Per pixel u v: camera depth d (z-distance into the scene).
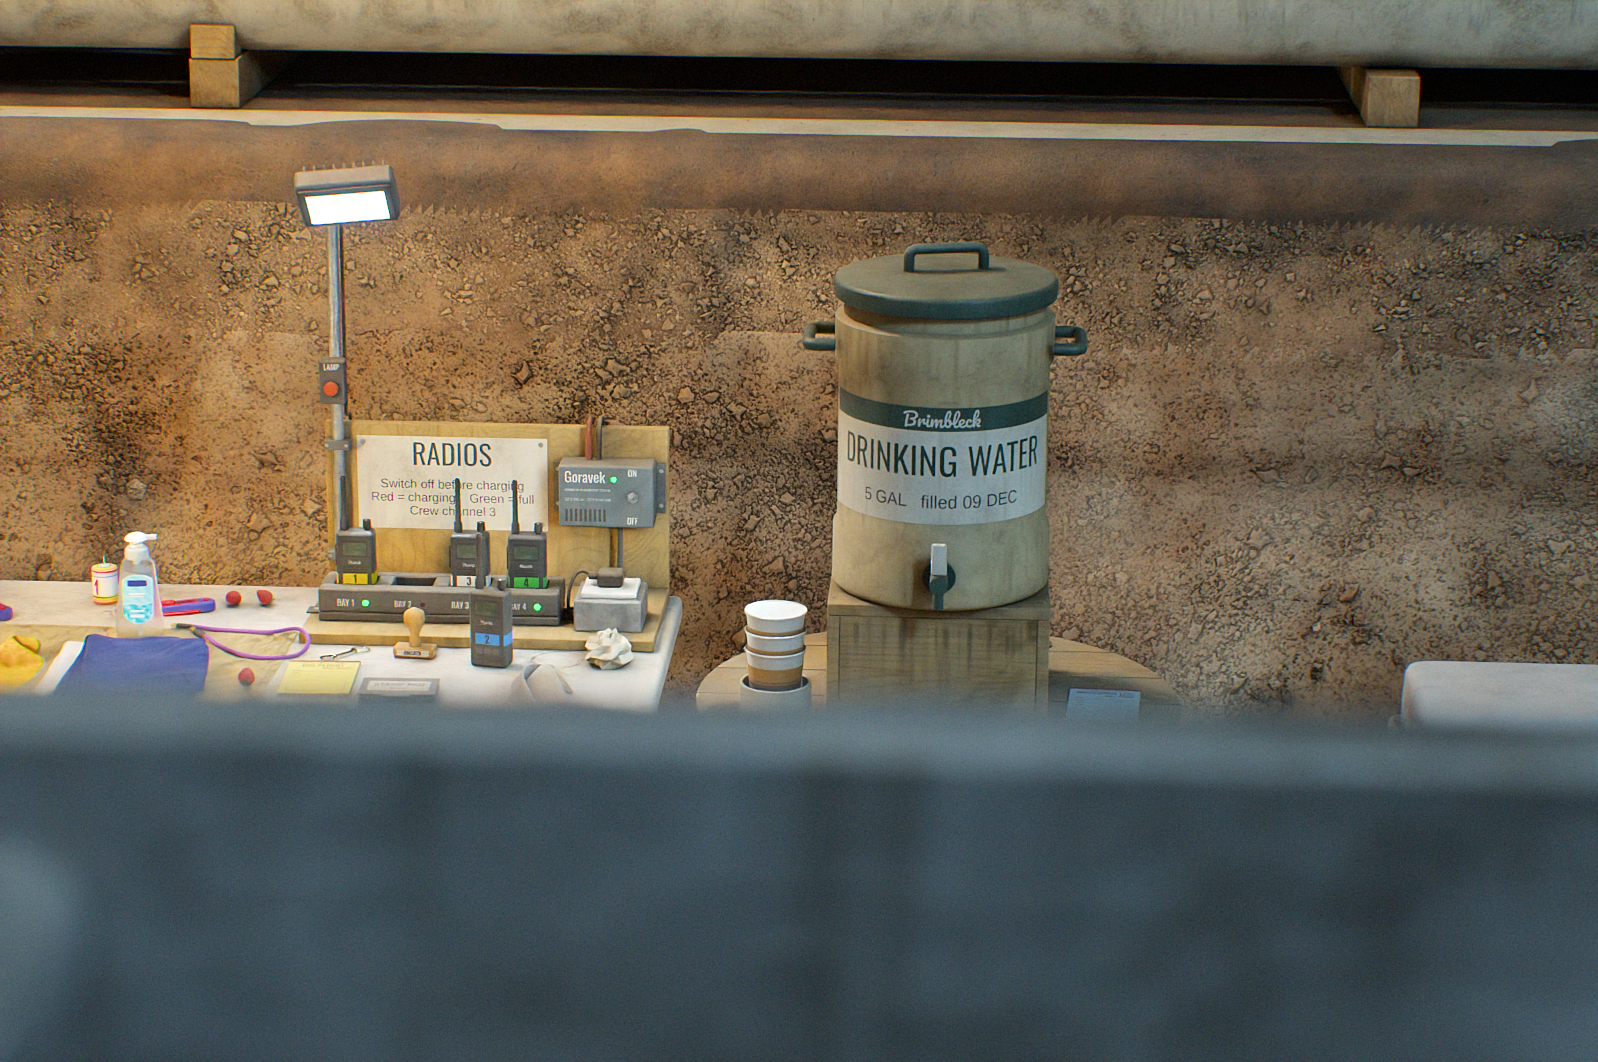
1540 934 0.568
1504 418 6.283
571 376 6.353
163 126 6.372
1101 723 0.576
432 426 5.729
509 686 5.373
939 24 6.462
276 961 0.582
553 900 0.576
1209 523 6.316
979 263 5.249
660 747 0.568
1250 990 0.573
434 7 6.501
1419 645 6.318
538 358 6.342
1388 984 0.572
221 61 6.567
